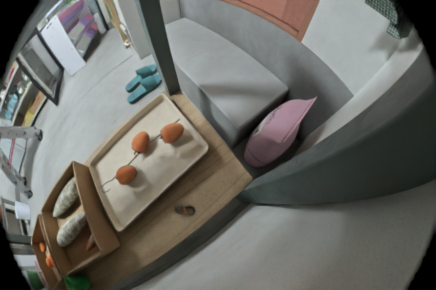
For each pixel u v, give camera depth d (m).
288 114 0.375
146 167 0.371
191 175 0.375
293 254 0.101
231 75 0.525
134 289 0.303
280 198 0.192
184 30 0.642
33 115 0.584
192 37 0.614
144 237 0.316
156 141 0.395
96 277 0.239
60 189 0.270
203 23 0.648
